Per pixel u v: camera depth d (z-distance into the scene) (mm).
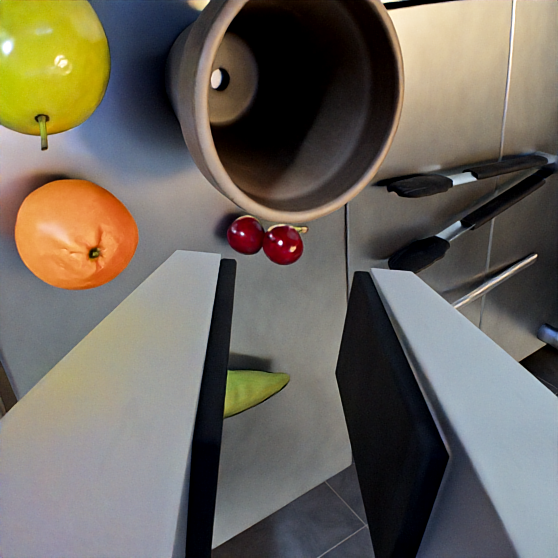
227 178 243
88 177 309
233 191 247
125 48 293
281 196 286
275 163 308
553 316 682
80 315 338
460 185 487
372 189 431
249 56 326
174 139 327
